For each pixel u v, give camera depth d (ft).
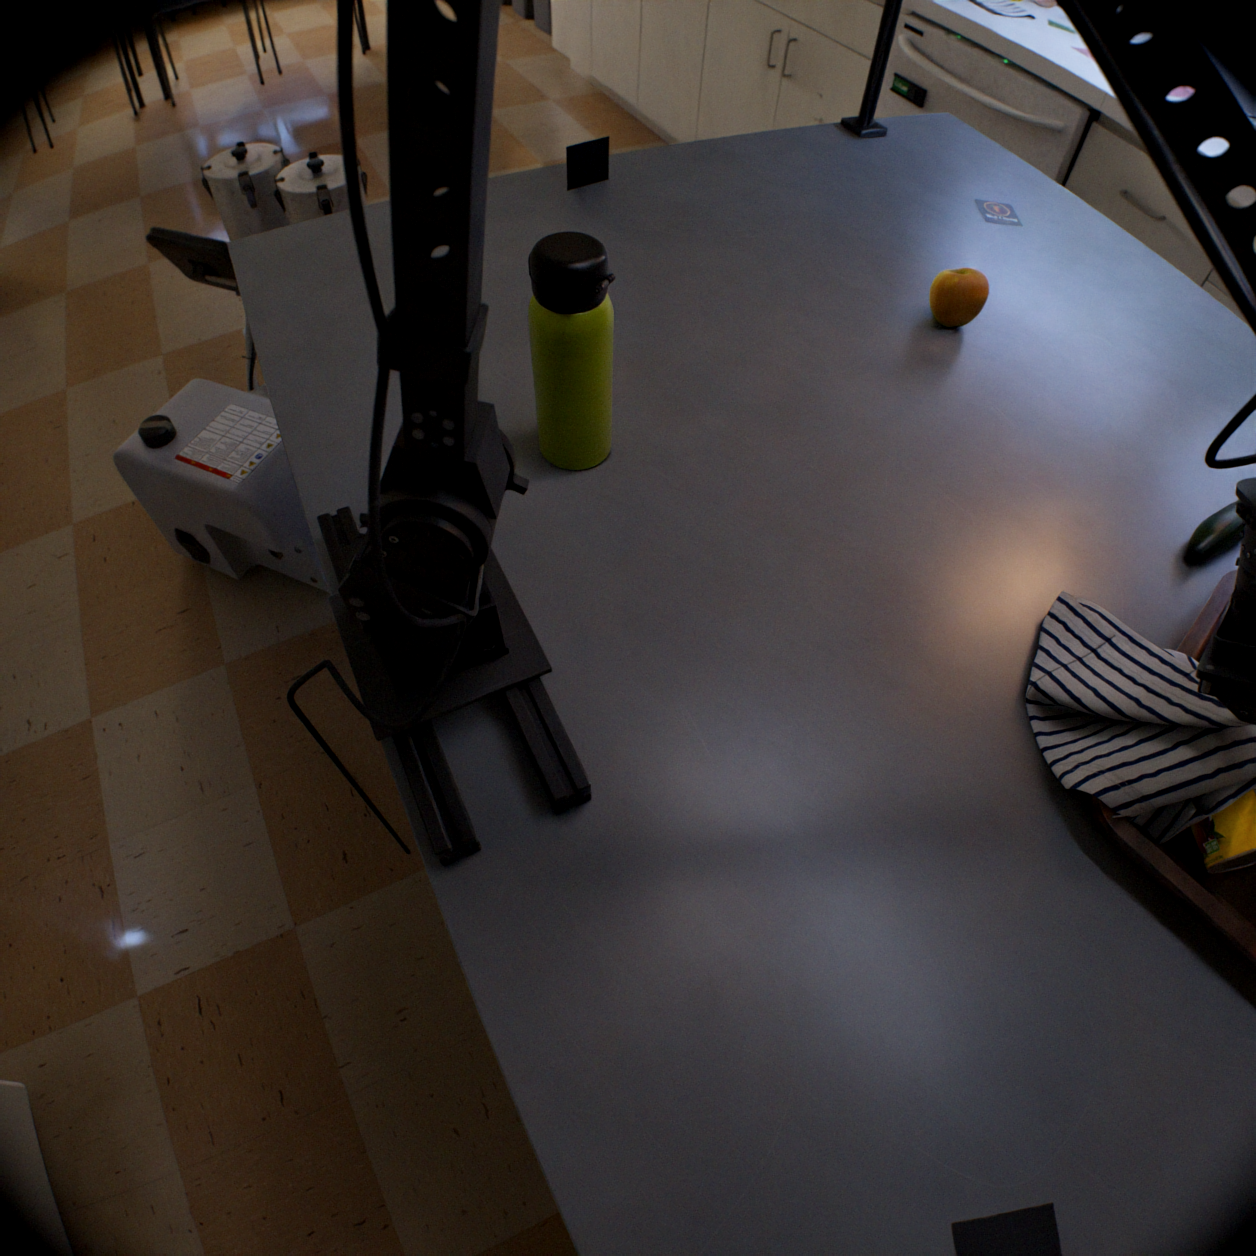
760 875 1.691
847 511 2.293
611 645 1.998
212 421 4.581
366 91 10.230
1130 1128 1.418
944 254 3.158
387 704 1.744
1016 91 4.580
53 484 5.836
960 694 1.966
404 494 1.294
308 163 4.001
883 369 2.678
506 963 1.567
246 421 4.586
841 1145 1.406
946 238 3.239
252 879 4.258
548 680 1.933
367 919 4.181
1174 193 0.690
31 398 6.416
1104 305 3.044
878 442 2.466
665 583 2.116
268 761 4.652
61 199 8.585
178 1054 3.727
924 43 5.031
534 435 2.409
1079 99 4.339
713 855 1.710
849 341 2.757
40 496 5.762
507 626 1.873
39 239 8.026
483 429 1.308
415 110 0.857
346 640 1.831
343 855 4.366
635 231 3.107
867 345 2.750
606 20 8.878
